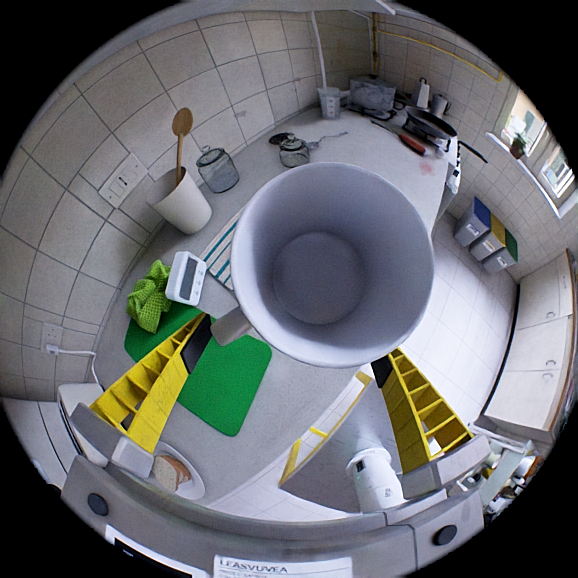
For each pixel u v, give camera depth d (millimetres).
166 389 57
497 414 511
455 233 1152
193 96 244
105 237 307
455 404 851
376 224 96
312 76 403
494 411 563
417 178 379
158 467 226
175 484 209
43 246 137
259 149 485
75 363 308
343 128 476
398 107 548
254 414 293
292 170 66
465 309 1036
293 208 98
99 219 267
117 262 377
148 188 346
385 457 316
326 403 283
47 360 185
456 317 1039
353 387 1059
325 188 84
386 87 339
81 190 182
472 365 903
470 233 991
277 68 303
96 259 308
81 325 318
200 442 285
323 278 158
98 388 319
